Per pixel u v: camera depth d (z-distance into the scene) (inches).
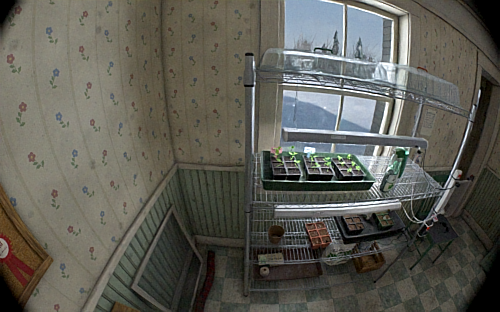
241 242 62.31
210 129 44.36
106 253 20.22
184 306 41.18
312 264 49.68
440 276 33.46
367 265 45.20
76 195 16.38
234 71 37.92
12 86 6.66
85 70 16.53
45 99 11.25
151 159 36.43
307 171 31.66
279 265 50.28
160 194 39.71
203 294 43.80
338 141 29.28
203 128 44.35
